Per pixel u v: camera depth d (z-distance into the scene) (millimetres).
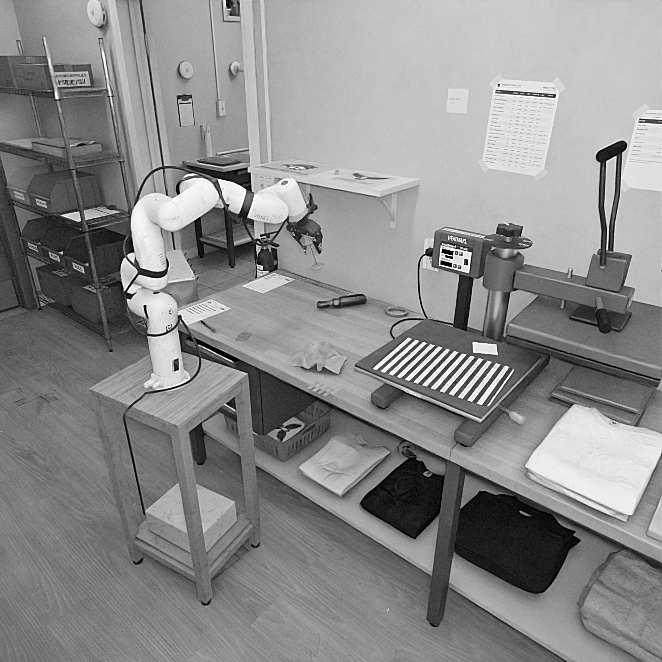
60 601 1979
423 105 1958
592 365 1470
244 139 5294
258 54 2363
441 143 1965
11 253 3969
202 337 2123
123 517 2003
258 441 2402
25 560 2137
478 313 2118
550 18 1605
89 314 3684
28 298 4147
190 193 1489
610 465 1358
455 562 1890
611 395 1669
